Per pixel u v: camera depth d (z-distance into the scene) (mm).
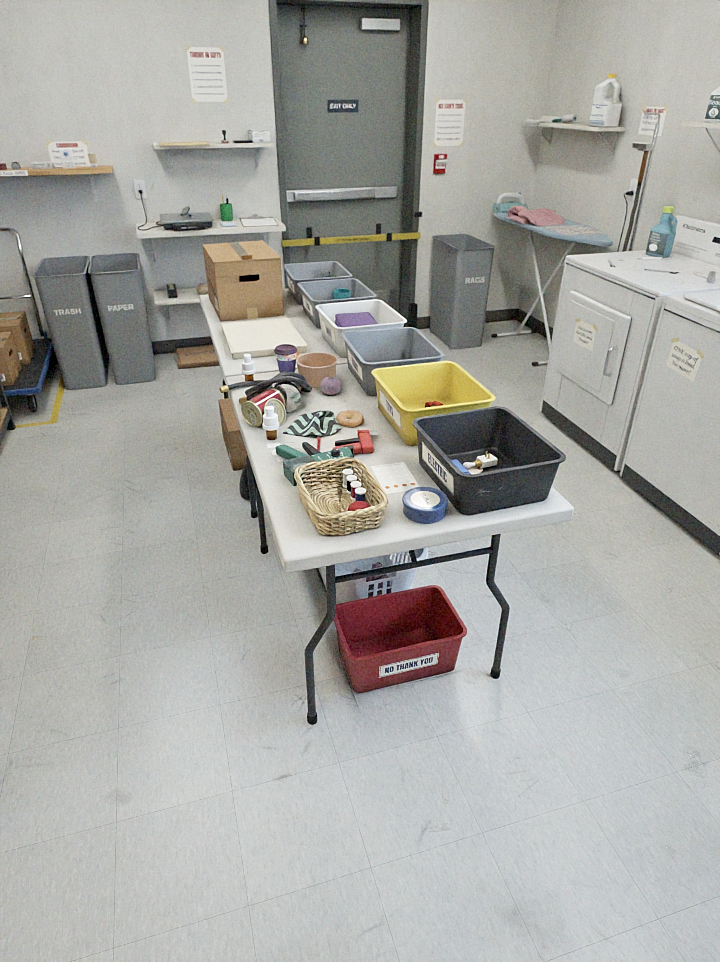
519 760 1855
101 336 4246
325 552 1486
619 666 2158
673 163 3542
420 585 2507
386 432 2002
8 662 2165
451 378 2168
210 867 1598
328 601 1729
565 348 3406
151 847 1640
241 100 4023
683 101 3415
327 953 1440
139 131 3950
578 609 2394
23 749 1881
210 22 3780
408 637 2264
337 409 2144
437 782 1796
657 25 3506
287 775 1813
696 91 3327
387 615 2224
